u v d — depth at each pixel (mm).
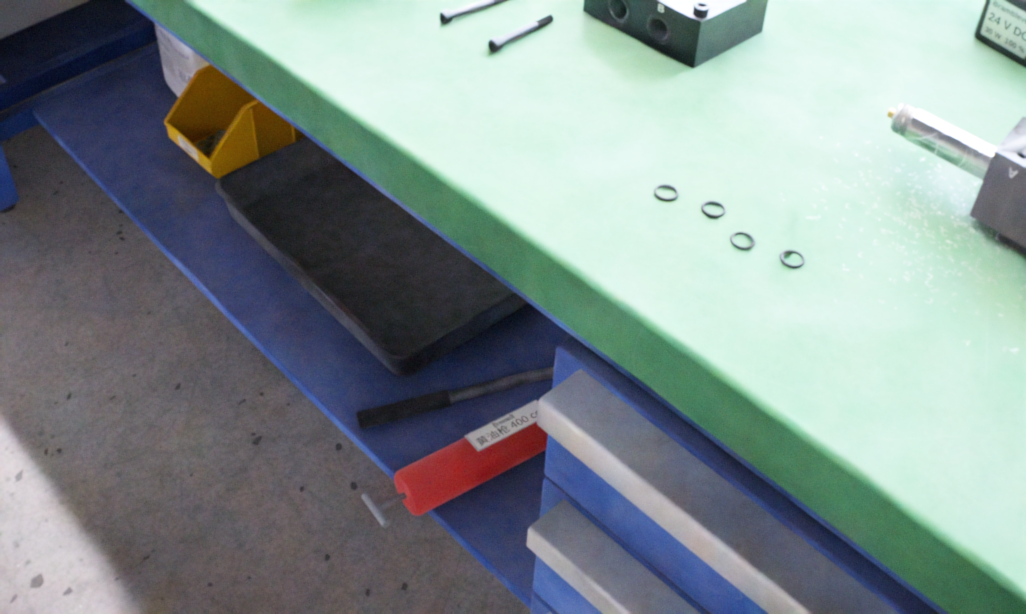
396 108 553
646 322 447
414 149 527
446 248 1474
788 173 525
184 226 1493
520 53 597
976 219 498
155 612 1244
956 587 377
